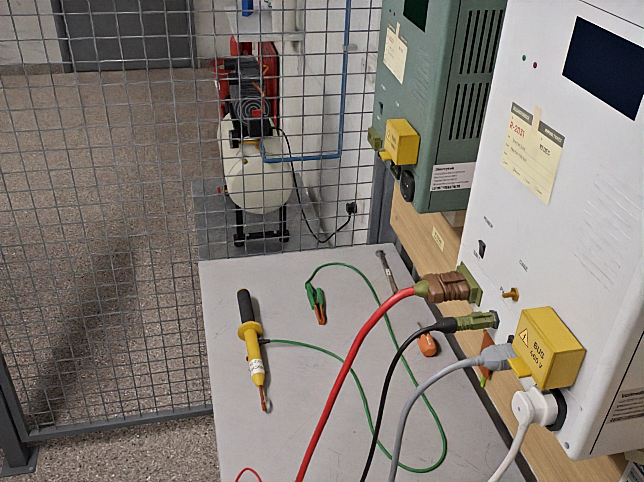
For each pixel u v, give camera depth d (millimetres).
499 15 834
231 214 2636
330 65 2333
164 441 2031
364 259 1548
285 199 2322
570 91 551
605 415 574
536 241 629
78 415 2105
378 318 780
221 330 1316
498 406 1083
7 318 2489
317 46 2514
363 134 1995
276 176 2242
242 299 1339
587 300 556
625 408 574
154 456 1983
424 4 872
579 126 543
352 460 1061
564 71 556
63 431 1901
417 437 1106
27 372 2256
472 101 891
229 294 1415
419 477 1038
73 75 4767
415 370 1241
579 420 587
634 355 531
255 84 2251
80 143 3808
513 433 1038
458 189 973
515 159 653
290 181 2286
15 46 4620
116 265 2804
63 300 2592
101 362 2310
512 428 1040
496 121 686
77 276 2728
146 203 3256
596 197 529
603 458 805
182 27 4812
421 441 1099
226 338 1296
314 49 2573
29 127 3970
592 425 579
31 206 3190
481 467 1059
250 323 1264
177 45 4879
